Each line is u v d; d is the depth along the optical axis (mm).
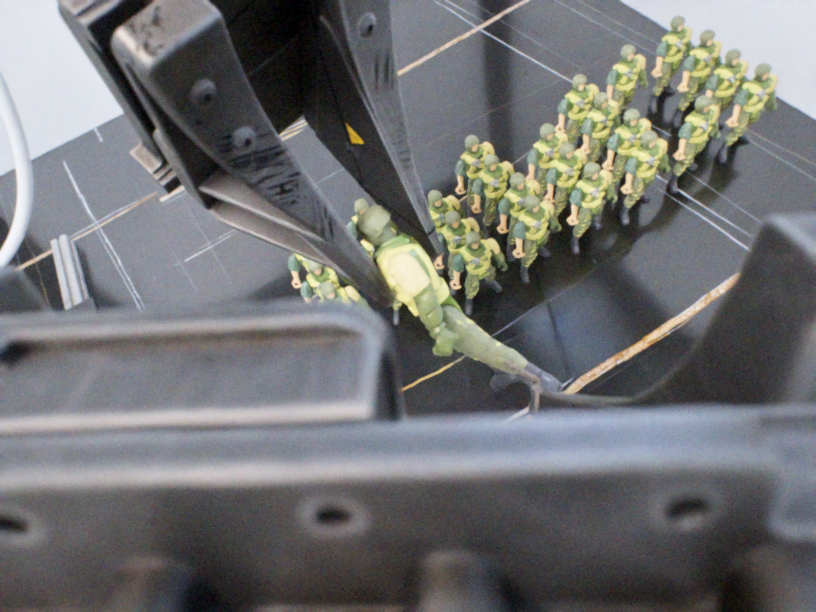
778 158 554
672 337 481
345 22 139
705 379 62
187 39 107
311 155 686
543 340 502
